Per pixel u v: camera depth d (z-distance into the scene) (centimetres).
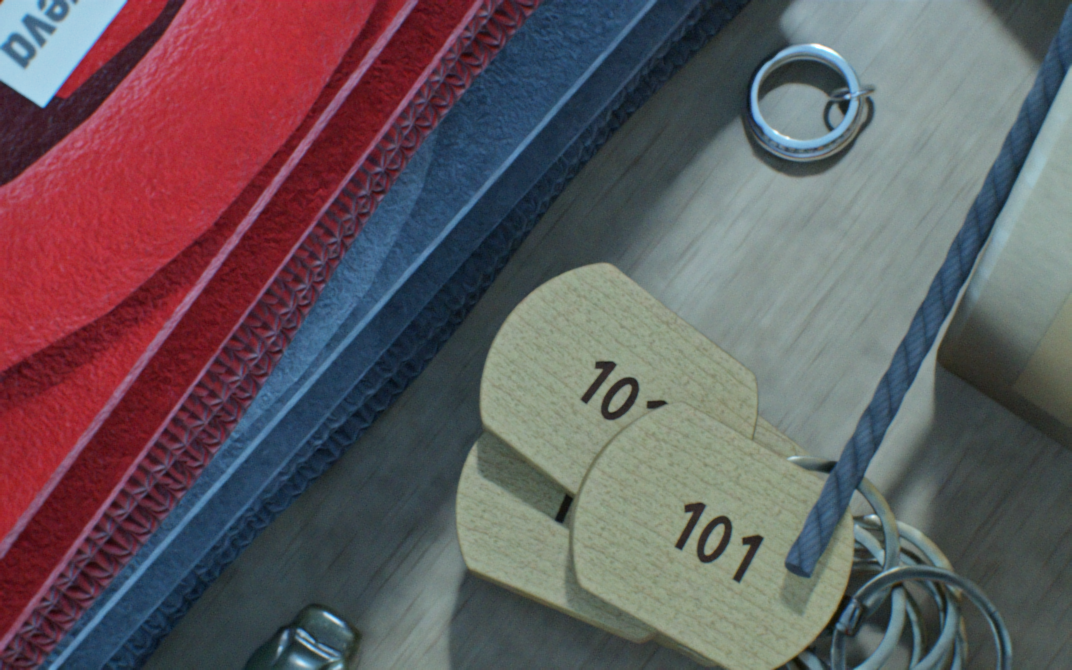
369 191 37.0
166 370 35.5
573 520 39.7
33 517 34.9
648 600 39.6
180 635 43.8
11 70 33.3
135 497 35.7
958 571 43.6
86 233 32.1
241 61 32.6
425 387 44.8
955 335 42.4
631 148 45.9
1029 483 43.9
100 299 32.1
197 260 33.0
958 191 45.4
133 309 32.8
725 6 45.4
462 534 41.1
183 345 35.6
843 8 46.4
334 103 33.7
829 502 39.4
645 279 45.2
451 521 44.2
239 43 32.7
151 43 33.4
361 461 44.5
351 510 44.3
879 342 44.7
